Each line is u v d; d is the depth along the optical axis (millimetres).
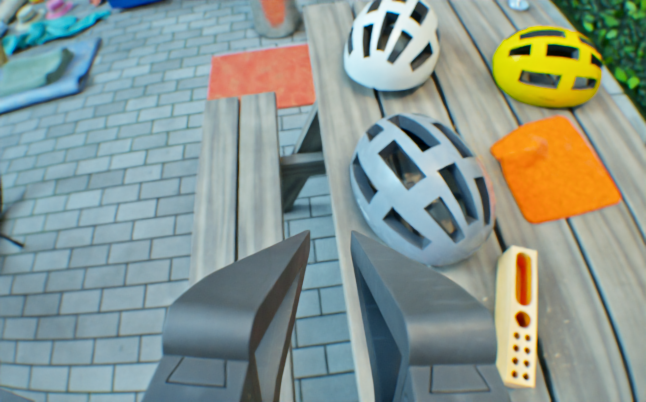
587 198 593
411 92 753
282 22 1981
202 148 1090
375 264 101
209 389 62
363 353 491
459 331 68
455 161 480
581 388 440
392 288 84
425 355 67
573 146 655
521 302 490
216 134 1117
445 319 69
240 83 1868
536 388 448
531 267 484
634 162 631
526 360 421
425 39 683
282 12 1929
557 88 661
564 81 649
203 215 964
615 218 572
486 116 707
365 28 701
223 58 1990
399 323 73
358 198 577
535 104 710
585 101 685
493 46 825
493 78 783
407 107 731
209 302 73
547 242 559
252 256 105
